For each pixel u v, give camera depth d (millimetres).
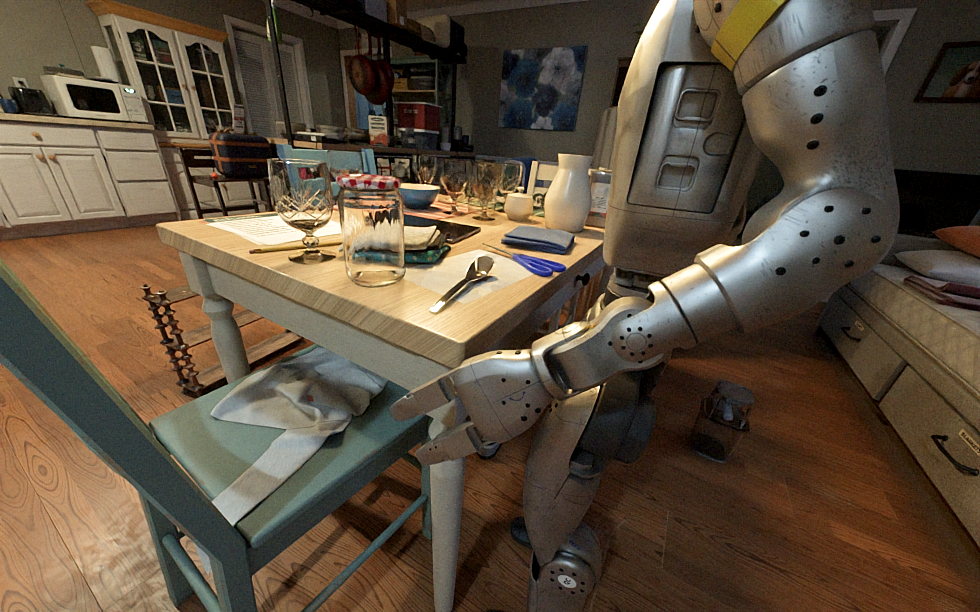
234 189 4006
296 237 705
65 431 1132
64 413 276
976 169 2510
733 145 307
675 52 289
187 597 758
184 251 689
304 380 696
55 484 968
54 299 1919
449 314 443
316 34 4696
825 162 217
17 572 778
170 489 358
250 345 1662
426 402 348
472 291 519
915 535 1033
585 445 411
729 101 293
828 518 1062
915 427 1258
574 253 769
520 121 4022
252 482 531
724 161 313
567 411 407
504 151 4282
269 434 623
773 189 5396
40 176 2715
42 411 1199
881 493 1163
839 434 1415
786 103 215
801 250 220
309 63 4723
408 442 698
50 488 957
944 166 2580
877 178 212
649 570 886
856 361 1735
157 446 338
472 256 685
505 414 316
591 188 1037
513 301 497
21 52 2820
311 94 4860
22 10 2771
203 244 632
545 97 3795
